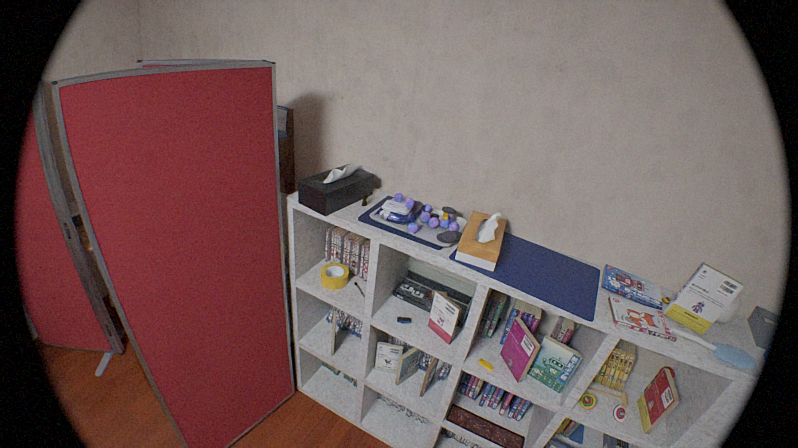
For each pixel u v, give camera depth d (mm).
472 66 1053
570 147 1014
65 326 1596
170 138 809
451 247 1075
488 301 1199
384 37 1143
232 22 1415
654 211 967
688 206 916
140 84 703
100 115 658
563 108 981
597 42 872
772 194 781
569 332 1099
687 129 846
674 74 812
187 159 867
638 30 813
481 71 1046
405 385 1461
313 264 1489
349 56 1231
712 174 854
